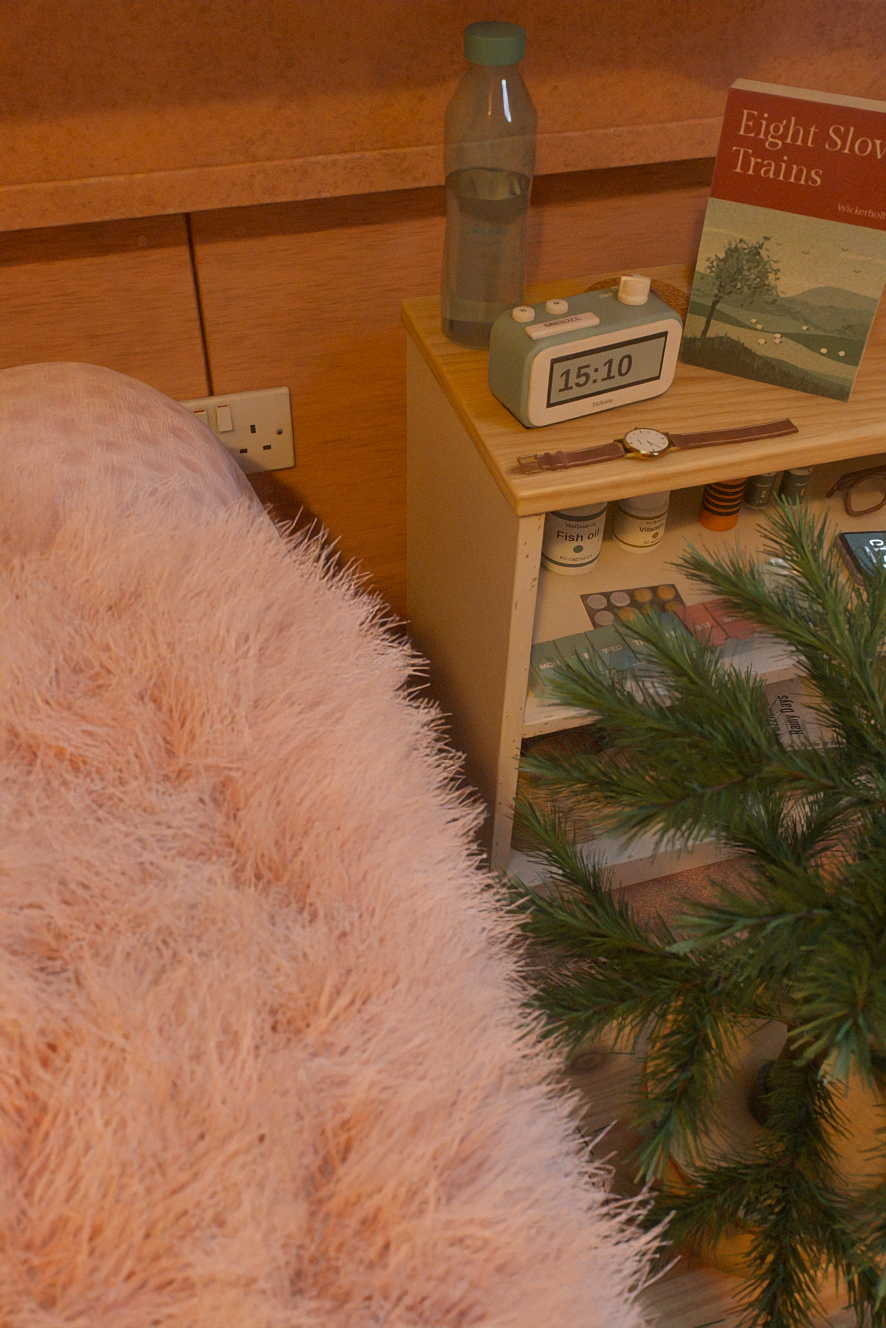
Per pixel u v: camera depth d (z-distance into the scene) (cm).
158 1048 33.8
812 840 67.9
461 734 108.6
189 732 48.1
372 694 52.2
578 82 89.9
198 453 69.9
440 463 96.6
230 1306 30.1
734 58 92.4
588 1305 40.0
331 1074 37.5
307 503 117.5
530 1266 37.6
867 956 38.6
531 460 79.6
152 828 42.3
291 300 101.8
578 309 80.5
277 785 48.1
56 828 39.9
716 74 92.9
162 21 78.3
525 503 77.2
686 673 51.7
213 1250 32.2
